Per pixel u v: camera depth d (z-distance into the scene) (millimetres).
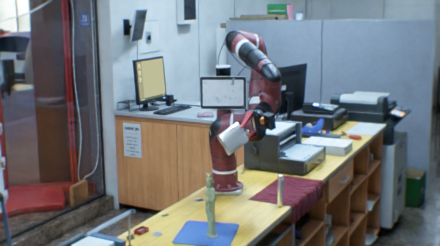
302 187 3342
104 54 5775
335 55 6514
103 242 2252
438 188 6392
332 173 3649
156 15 6457
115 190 5978
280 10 6928
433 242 5001
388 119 5147
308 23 6608
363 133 4613
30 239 5019
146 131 5659
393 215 5172
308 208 3257
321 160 3728
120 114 5768
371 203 4793
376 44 6276
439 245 4937
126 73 5954
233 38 3078
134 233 2734
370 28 6280
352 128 4797
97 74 5857
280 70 5005
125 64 5929
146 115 5615
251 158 3706
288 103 5075
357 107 5107
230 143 2634
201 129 5351
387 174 5059
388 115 5179
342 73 6507
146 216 5784
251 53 2935
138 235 2717
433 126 9406
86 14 5799
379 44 6260
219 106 3243
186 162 5488
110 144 5916
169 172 5601
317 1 10612
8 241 1945
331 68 6560
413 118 6206
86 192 5878
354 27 6363
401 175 5373
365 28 6306
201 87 3240
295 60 6753
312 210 3683
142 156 5730
